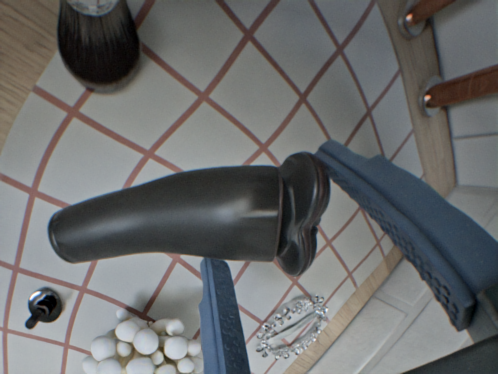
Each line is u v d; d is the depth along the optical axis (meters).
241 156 0.130
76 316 0.176
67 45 0.051
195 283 0.191
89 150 0.103
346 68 0.090
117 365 0.140
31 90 0.068
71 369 0.206
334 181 0.071
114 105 0.089
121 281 0.171
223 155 0.128
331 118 0.117
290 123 0.118
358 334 0.274
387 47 0.079
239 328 0.108
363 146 0.135
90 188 0.119
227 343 0.097
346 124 0.121
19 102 0.071
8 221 0.111
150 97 0.091
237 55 0.081
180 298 0.196
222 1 0.058
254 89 0.098
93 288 0.166
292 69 0.090
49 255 0.138
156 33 0.066
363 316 0.274
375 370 0.244
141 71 0.079
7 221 0.111
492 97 0.078
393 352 0.230
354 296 0.255
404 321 0.226
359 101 0.108
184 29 0.067
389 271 0.244
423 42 0.075
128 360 0.167
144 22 0.060
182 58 0.078
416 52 0.080
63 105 0.080
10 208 0.107
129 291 0.178
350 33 0.073
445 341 0.180
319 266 0.213
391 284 0.248
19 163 0.092
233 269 0.192
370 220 0.188
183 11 0.060
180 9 0.059
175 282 0.185
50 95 0.074
